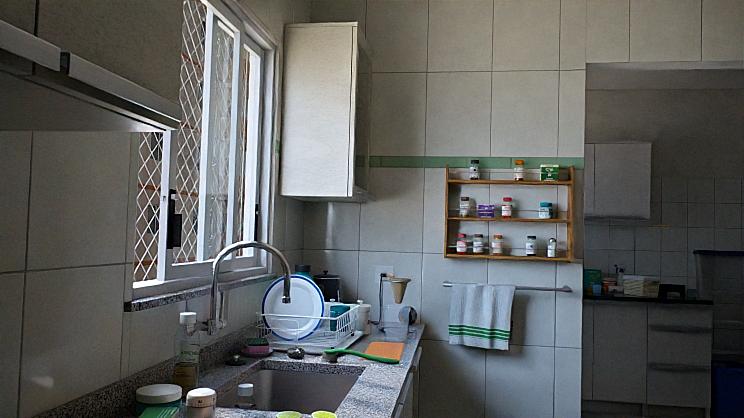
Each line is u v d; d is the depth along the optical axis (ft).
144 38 2.558
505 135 8.722
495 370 8.595
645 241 15.597
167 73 2.765
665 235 15.525
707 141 15.470
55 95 2.156
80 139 3.705
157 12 2.662
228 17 6.198
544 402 8.468
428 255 8.823
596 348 14.062
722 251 15.008
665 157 15.616
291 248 8.465
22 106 2.376
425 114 8.927
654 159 15.657
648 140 15.702
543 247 8.565
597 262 15.765
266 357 6.123
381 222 8.957
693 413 13.843
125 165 4.211
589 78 14.875
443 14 8.949
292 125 7.793
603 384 14.001
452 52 8.901
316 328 6.539
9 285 3.147
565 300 8.485
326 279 8.244
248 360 5.957
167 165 5.005
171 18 2.791
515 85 8.732
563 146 8.584
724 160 15.384
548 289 8.313
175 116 2.625
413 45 9.001
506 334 8.347
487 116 8.777
